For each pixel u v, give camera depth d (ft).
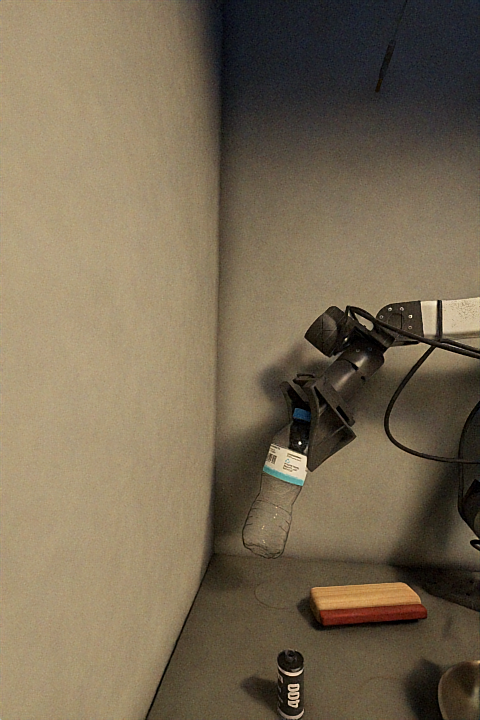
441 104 2.131
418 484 1.974
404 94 2.161
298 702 1.015
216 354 2.112
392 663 1.226
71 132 0.661
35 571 0.568
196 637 1.336
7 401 0.508
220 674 1.168
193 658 1.234
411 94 2.156
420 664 1.224
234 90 2.286
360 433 2.030
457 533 1.933
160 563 1.150
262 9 2.309
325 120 2.203
